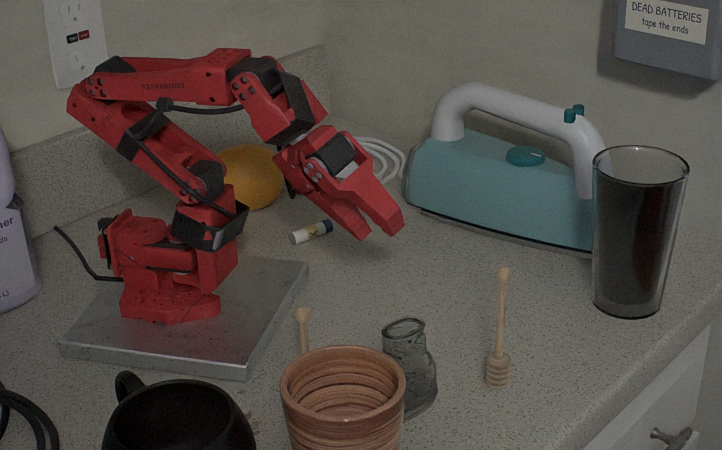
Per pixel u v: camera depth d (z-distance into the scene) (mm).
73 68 1041
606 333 856
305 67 1287
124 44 1088
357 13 1267
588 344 842
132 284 888
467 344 849
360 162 780
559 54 1075
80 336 846
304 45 1303
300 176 784
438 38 1188
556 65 1083
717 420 1103
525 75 1118
